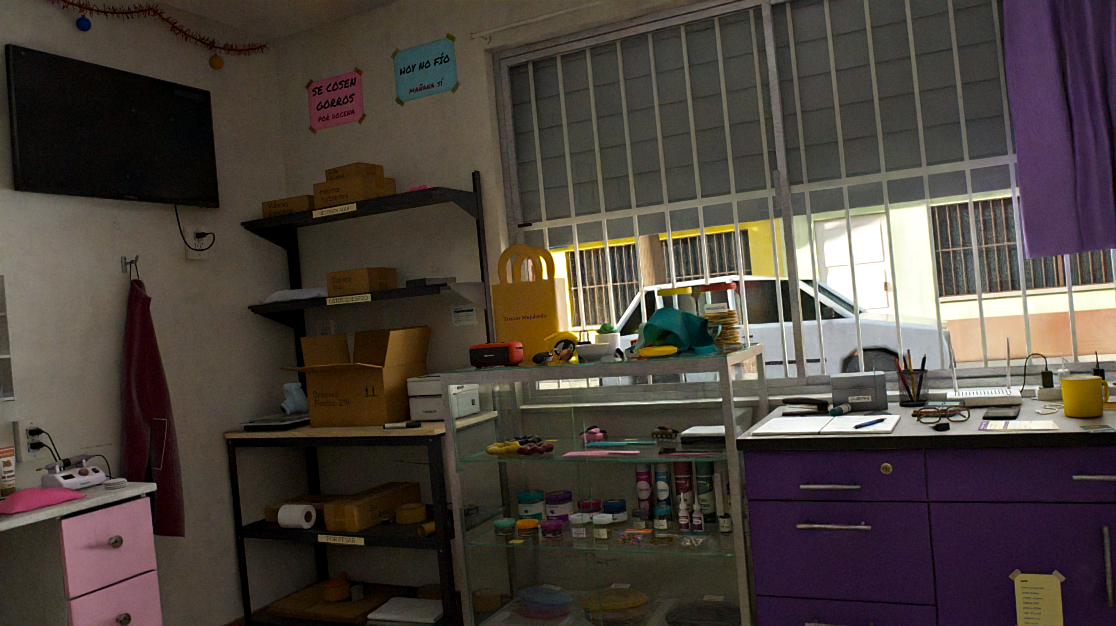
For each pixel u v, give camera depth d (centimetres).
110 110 258.7
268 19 316.5
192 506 284.8
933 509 184.3
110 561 212.9
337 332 329.8
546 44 290.7
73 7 255.1
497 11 292.6
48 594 205.7
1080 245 214.9
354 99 321.8
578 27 281.3
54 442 242.7
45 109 239.2
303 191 335.1
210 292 300.0
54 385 244.3
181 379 285.5
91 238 259.2
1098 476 166.2
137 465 256.7
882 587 189.6
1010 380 219.6
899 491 187.4
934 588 185.9
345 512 277.2
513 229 297.7
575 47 286.6
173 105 280.8
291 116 336.6
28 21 245.4
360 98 320.5
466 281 302.2
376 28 316.1
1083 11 209.8
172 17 294.0
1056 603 173.8
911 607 187.0
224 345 303.7
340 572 333.9
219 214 306.7
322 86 328.6
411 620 270.5
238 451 305.3
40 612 207.7
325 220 318.9
